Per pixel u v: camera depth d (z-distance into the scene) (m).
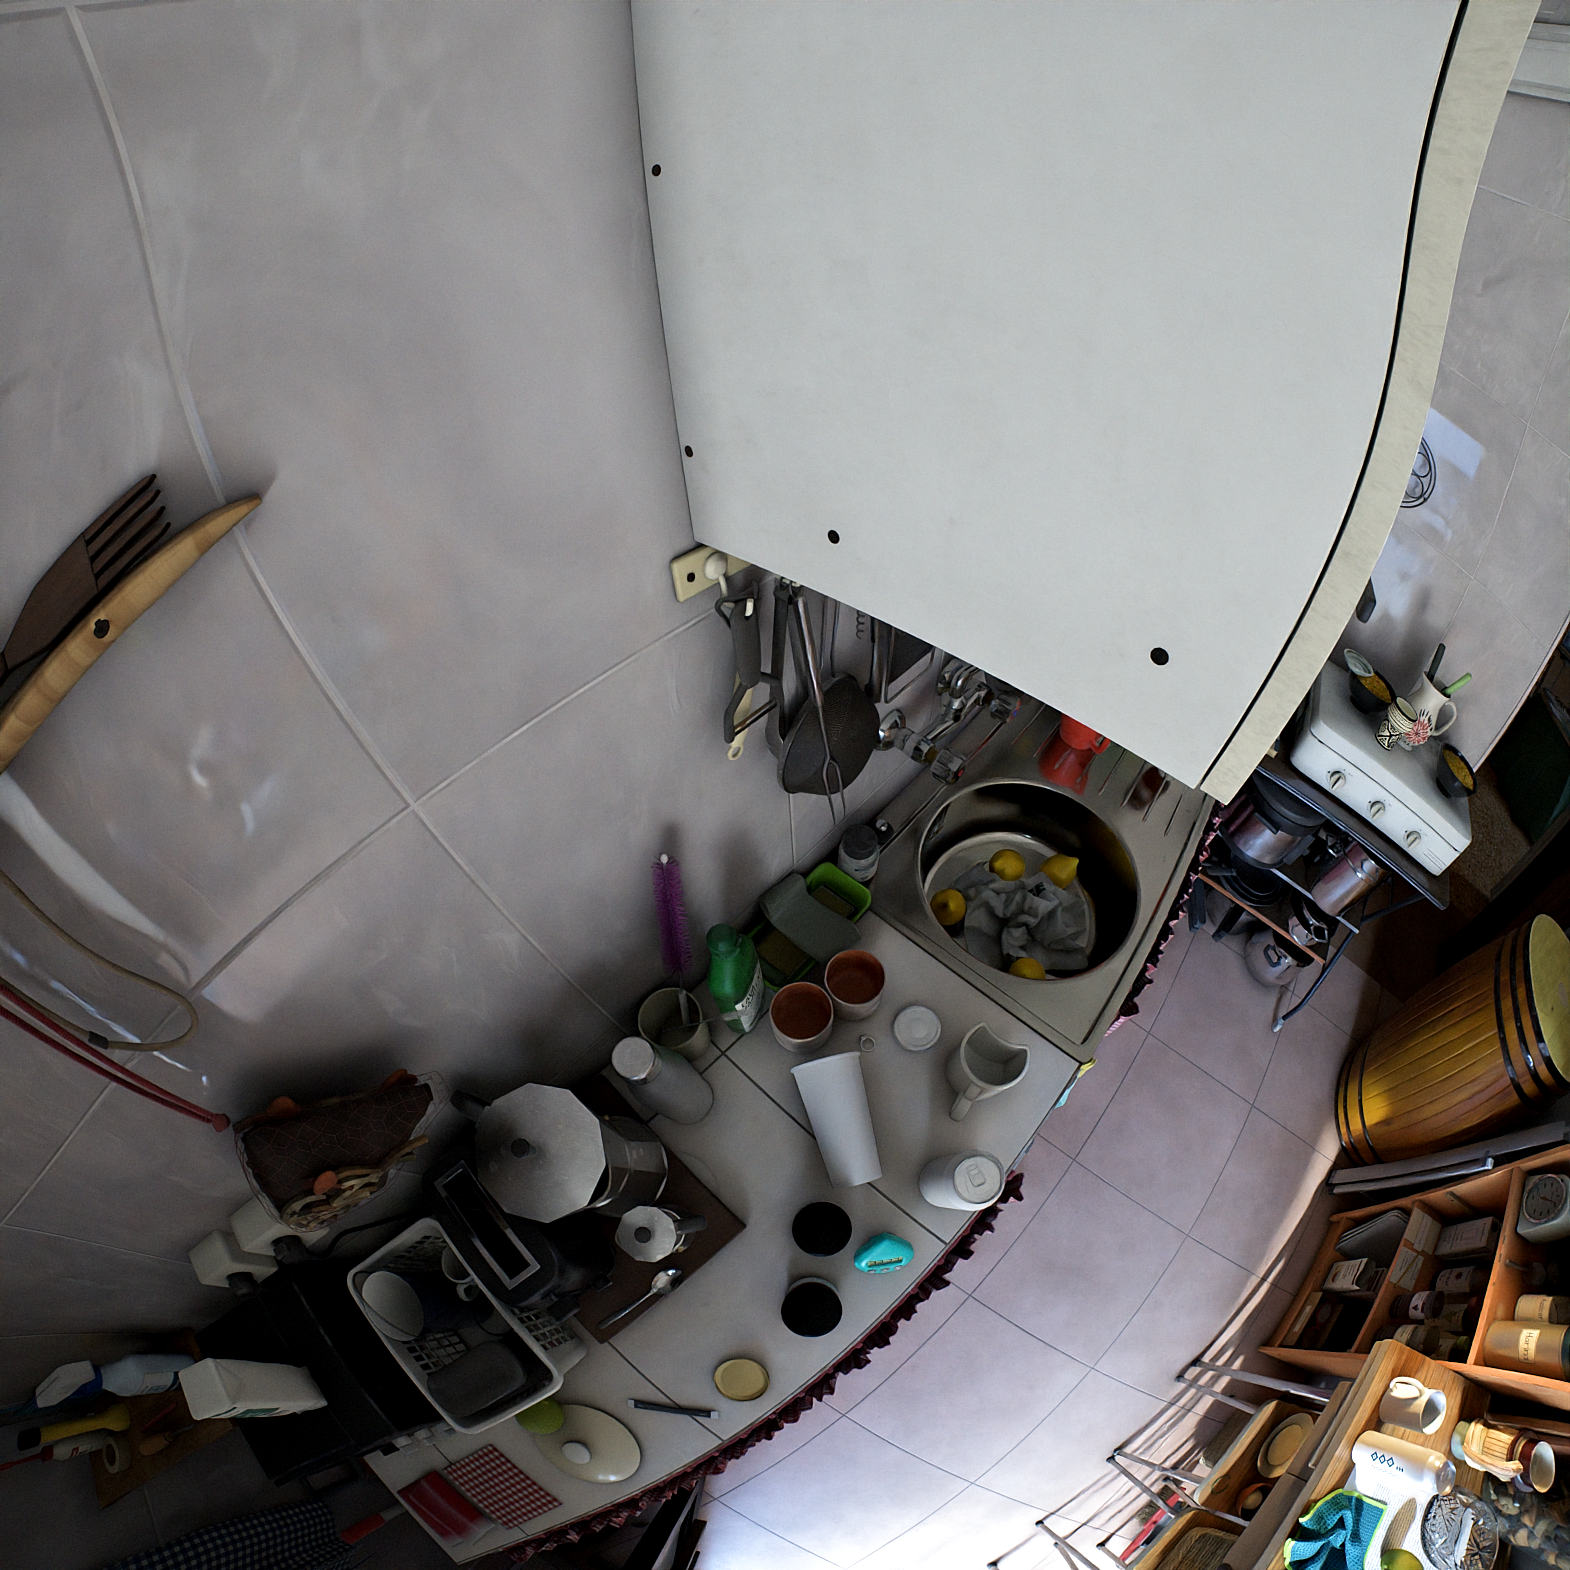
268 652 0.207
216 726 0.199
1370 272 0.051
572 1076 0.663
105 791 0.152
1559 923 0.563
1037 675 0.251
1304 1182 0.989
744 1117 0.666
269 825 0.245
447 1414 0.277
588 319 0.234
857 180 0.144
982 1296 1.016
